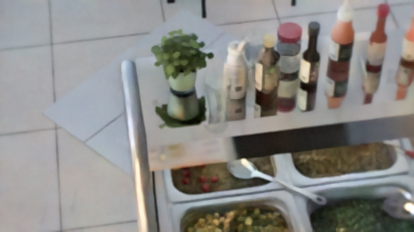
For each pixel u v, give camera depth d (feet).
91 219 10.822
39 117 12.021
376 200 7.770
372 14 13.374
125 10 13.542
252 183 7.756
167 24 13.262
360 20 13.284
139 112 6.365
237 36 13.085
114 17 13.433
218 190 7.718
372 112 6.418
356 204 7.648
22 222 10.810
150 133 6.299
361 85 6.589
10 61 12.800
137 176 6.296
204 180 7.755
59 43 13.049
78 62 12.759
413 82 6.601
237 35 13.100
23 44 13.048
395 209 7.495
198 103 6.490
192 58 6.301
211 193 7.627
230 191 7.634
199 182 7.812
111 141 11.657
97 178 11.266
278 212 7.613
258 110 6.431
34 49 12.968
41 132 11.830
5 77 12.572
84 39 13.100
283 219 7.596
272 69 6.270
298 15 13.389
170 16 13.426
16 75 12.596
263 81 6.374
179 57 6.286
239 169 7.931
